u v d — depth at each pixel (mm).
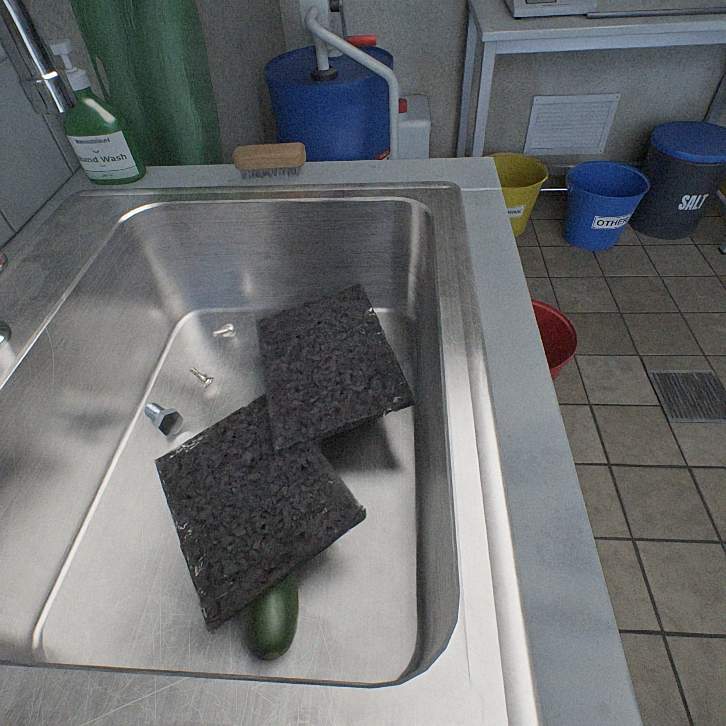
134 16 729
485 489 324
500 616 272
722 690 970
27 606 436
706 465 1301
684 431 1374
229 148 1317
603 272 1873
